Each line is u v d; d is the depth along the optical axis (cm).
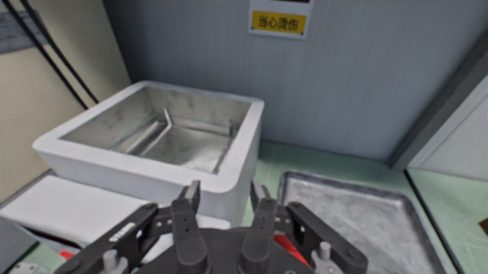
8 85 24.6
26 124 27.2
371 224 38.4
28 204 22.3
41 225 20.6
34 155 28.8
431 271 32.2
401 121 46.5
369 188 43.1
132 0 43.4
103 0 44.9
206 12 41.5
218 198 20.0
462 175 51.7
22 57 25.4
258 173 47.6
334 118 50.0
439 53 36.7
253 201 16.0
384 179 48.5
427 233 35.5
